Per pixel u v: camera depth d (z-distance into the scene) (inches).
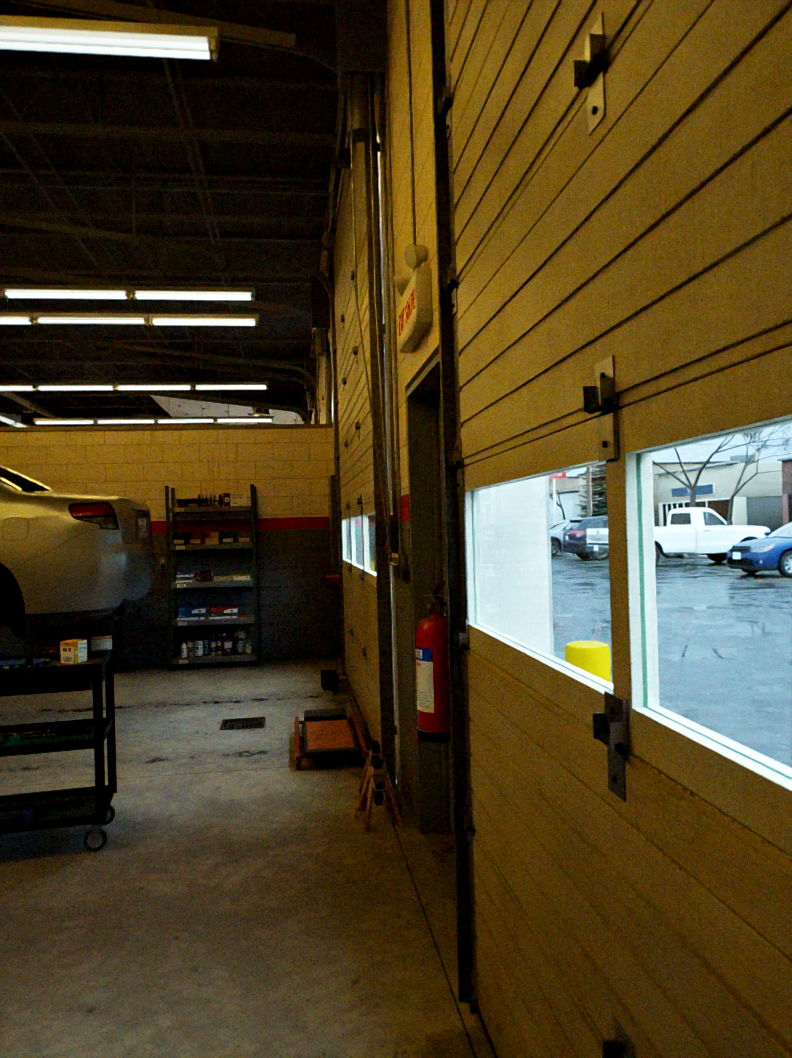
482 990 84.16
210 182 342.32
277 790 166.72
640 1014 44.83
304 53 163.90
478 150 75.72
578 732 53.38
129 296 298.64
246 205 367.44
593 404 47.41
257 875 125.65
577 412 52.52
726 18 33.45
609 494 47.66
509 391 67.55
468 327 81.91
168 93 272.42
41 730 146.57
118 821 151.27
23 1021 89.36
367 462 190.11
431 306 114.29
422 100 117.52
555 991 59.81
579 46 49.76
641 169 41.71
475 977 87.74
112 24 144.84
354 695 250.49
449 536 91.46
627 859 46.00
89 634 312.79
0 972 99.63
